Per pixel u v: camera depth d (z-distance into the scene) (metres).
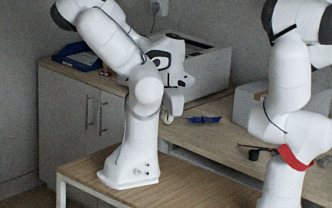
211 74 3.101
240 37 3.184
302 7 1.826
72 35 3.693
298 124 1.978
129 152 2.401
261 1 3.062
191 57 2.974
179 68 2.626
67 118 3.459
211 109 2.906
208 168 2.608
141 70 2.300
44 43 3.574
